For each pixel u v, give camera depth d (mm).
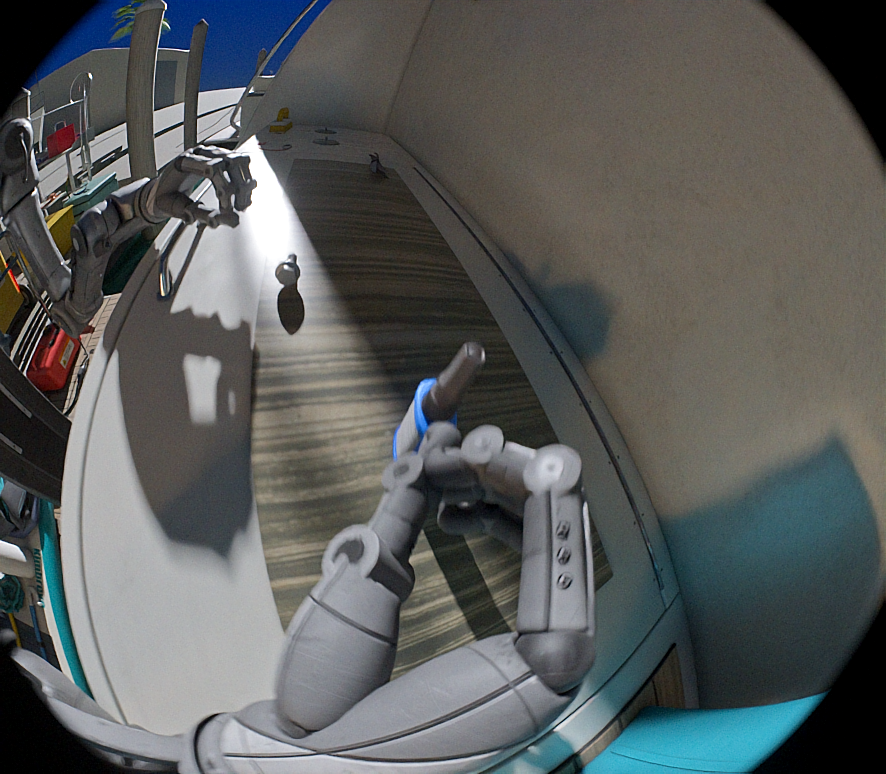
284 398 186
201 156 160
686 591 181
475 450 93
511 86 340
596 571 180
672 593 183
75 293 189
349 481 170
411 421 156
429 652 120
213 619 91
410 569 80
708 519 181
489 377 265
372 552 70
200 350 182
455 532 114
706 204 157
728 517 159
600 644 142
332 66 657
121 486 103
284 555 130
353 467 177
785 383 114
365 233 347
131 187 166
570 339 362
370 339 243
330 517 153
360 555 70
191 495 127
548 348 334
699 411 204
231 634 90
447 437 112
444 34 466
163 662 55
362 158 601
